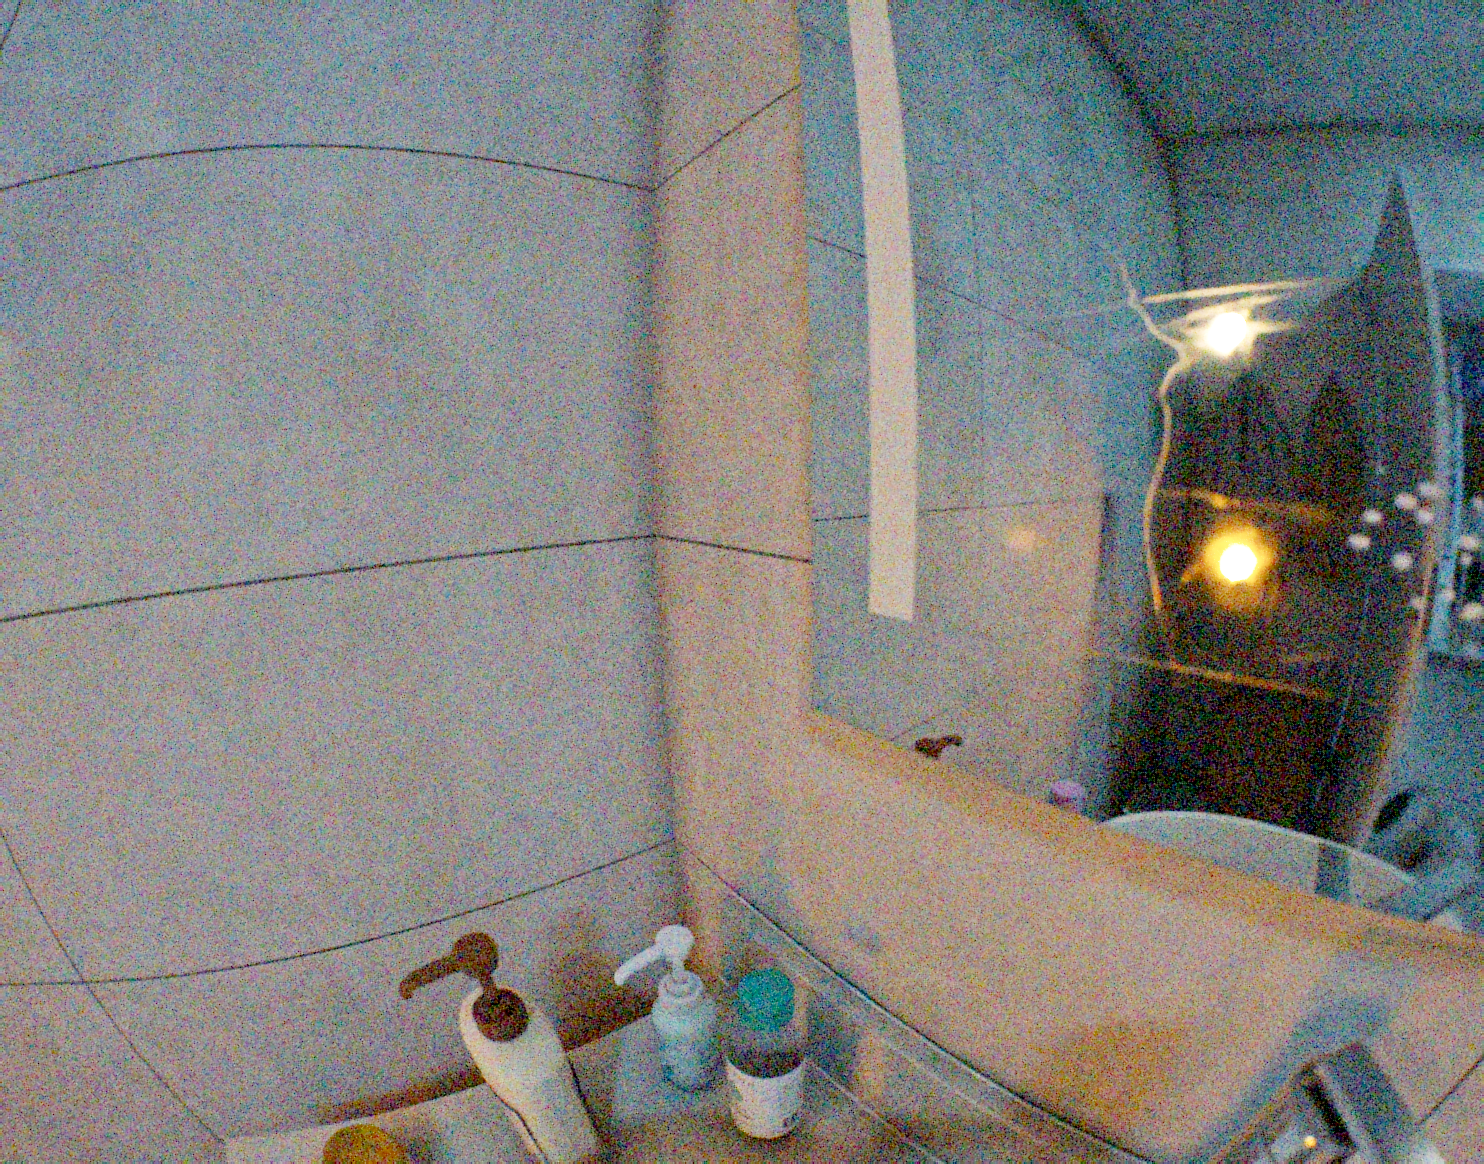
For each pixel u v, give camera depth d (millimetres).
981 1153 221
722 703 419
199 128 191
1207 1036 149
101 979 174
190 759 256
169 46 144
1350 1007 98
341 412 307
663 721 496
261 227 246
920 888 283
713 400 382
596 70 362
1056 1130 196
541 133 350
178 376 232
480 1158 237
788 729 361
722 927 429
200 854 257
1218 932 155
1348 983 103
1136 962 183
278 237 255
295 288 271
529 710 417
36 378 158
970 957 257
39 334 152
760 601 368
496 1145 252
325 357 294
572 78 352
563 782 441
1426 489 82
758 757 391
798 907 376
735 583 387
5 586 156
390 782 351
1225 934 152
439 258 328
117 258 182
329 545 313
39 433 167
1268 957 135
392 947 352
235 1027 252
